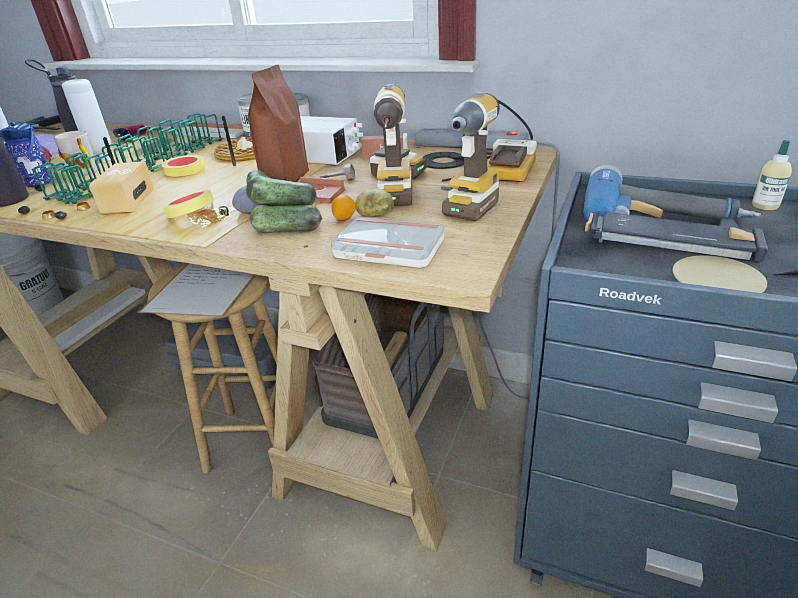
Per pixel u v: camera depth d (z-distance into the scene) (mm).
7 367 1777
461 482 1578
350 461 1355
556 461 1017
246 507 1551
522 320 1796
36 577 1409
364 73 1552
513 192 1179
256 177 1030
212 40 1787
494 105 1023
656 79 1288
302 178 1269
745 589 1007
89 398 1846
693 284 753
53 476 1692
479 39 1388
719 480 898
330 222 1105
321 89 1629
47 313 2013
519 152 1245
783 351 743
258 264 993
